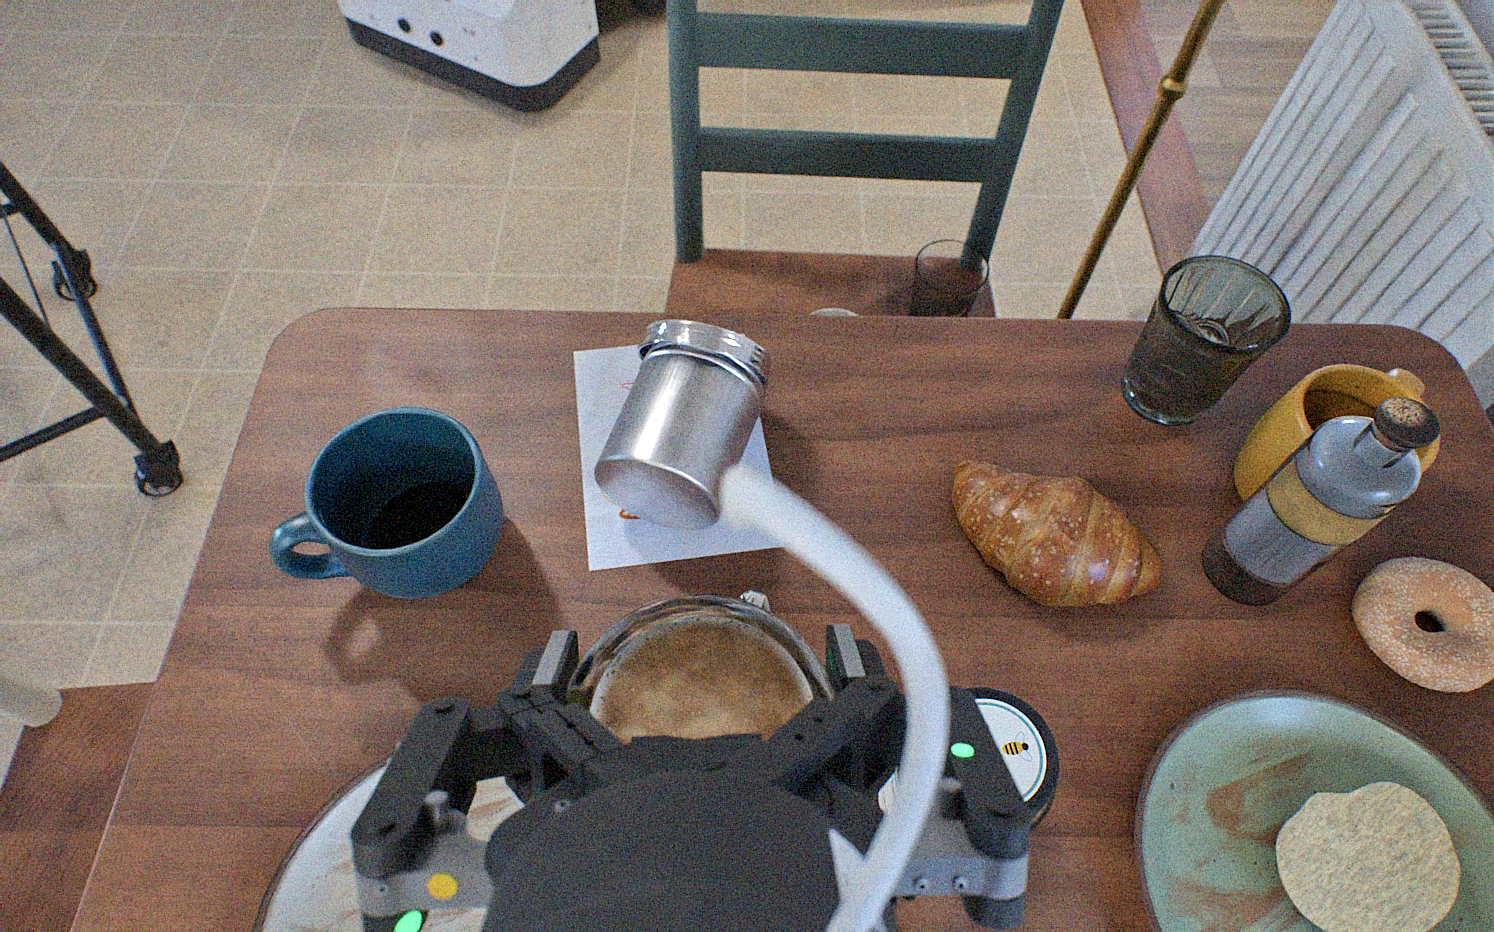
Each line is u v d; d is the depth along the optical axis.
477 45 1.796
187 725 0.545
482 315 0.707
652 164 1.880
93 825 0.797
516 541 0.610
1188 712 0.558
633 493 0.585
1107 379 0.685
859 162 1.027
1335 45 1.115
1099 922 0.498
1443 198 0.940
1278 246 1.225
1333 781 0.529
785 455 0.647
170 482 1.444
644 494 0.582
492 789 0.520
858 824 0.189
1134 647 0.579
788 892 0.138
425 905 0.189
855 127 1.947
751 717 0.283
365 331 0.697
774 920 0.131
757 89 2.005
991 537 0.584
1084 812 0.527
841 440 0.654
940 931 0.495
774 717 0.283
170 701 0.552
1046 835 0.521
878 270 1.139
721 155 1.027
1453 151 0.936
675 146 1.014
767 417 0.663
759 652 0.287
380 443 0.576
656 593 0.592
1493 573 0.609
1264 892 0.499
